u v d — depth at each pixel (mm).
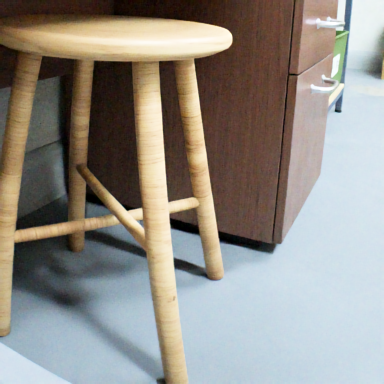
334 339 637
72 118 733
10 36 472
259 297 743
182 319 664
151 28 572
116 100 962
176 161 929
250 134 871
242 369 562
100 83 972
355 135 1752
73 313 634
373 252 912
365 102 2326
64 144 1048
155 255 511
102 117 979
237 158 885
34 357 514
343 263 867
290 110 844
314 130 1068
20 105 537
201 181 731
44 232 580
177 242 905
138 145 521
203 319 670
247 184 883
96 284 724
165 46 491
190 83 692
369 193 1219
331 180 1299
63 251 809
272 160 862
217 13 870
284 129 851
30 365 458
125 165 972
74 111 728
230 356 588
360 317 694
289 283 791
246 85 865
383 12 3317
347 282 800
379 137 1742
